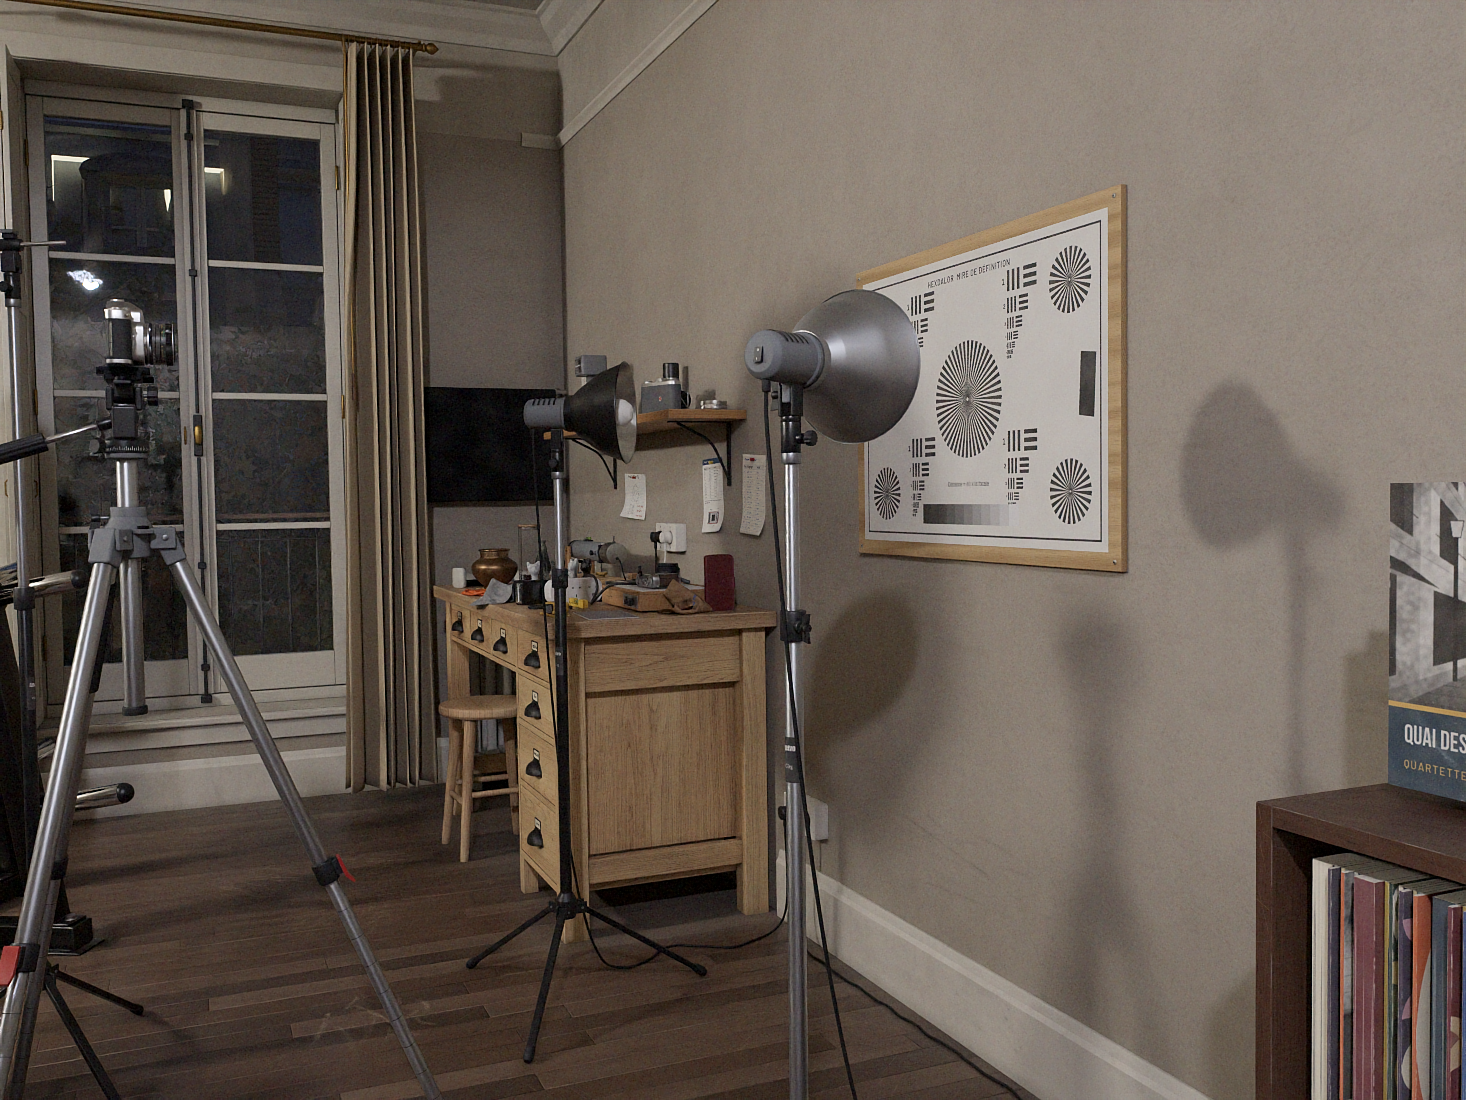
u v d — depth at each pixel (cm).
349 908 198.4
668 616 313.3
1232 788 184.2
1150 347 197.1
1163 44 192.5
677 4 375.8
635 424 277.2
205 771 450.7
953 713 251.0
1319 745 169.8
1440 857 113.5
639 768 320.8
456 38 476.5
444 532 482.7
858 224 280.1
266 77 451.0
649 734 321.6
